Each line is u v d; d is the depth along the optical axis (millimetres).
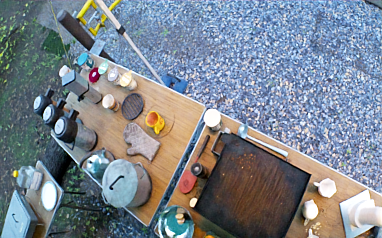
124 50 2745
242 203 1007
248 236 949
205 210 1048
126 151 1419
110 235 2038
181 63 2414
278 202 958
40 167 1632
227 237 1084
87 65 1702
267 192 988
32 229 1345
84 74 1779
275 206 956
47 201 1499
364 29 1885
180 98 1421
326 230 934
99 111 1594
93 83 1707
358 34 1893
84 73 1783
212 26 2452
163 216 1169
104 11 1230
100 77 1701
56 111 1335
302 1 2228
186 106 1392
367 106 1676
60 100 1373
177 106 1410
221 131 1186
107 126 1528
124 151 1424
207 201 1059
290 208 931
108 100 1511
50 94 1478
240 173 1055
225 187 1056
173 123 1382
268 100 2005
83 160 1213
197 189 1214
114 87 1619
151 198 1273
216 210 1033
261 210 971
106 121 1544
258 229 946
